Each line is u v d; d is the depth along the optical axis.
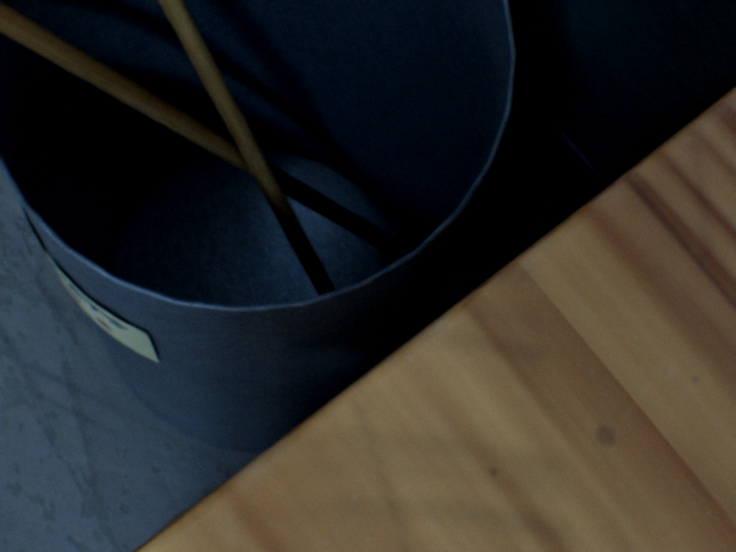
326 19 0.872
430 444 0.277
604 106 0.922
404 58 0.853
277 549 0.271
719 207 0.292
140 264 1.062
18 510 1.018
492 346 0.283
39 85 0.774
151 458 1.032
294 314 0.646
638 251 0.289
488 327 0.284
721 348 0.285
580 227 0.289
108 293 0.668
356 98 0.952
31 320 1.051
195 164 1.082
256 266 1.066
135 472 1.029
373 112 0.954
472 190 0.648
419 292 0.754
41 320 1.052
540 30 0.929
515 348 0.283
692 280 0.288
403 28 0.824
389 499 0.274
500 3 0.678
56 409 1.037
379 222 1.079
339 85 0.950
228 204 1.076
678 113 0.845
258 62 0.946
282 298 1.061
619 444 0.279
